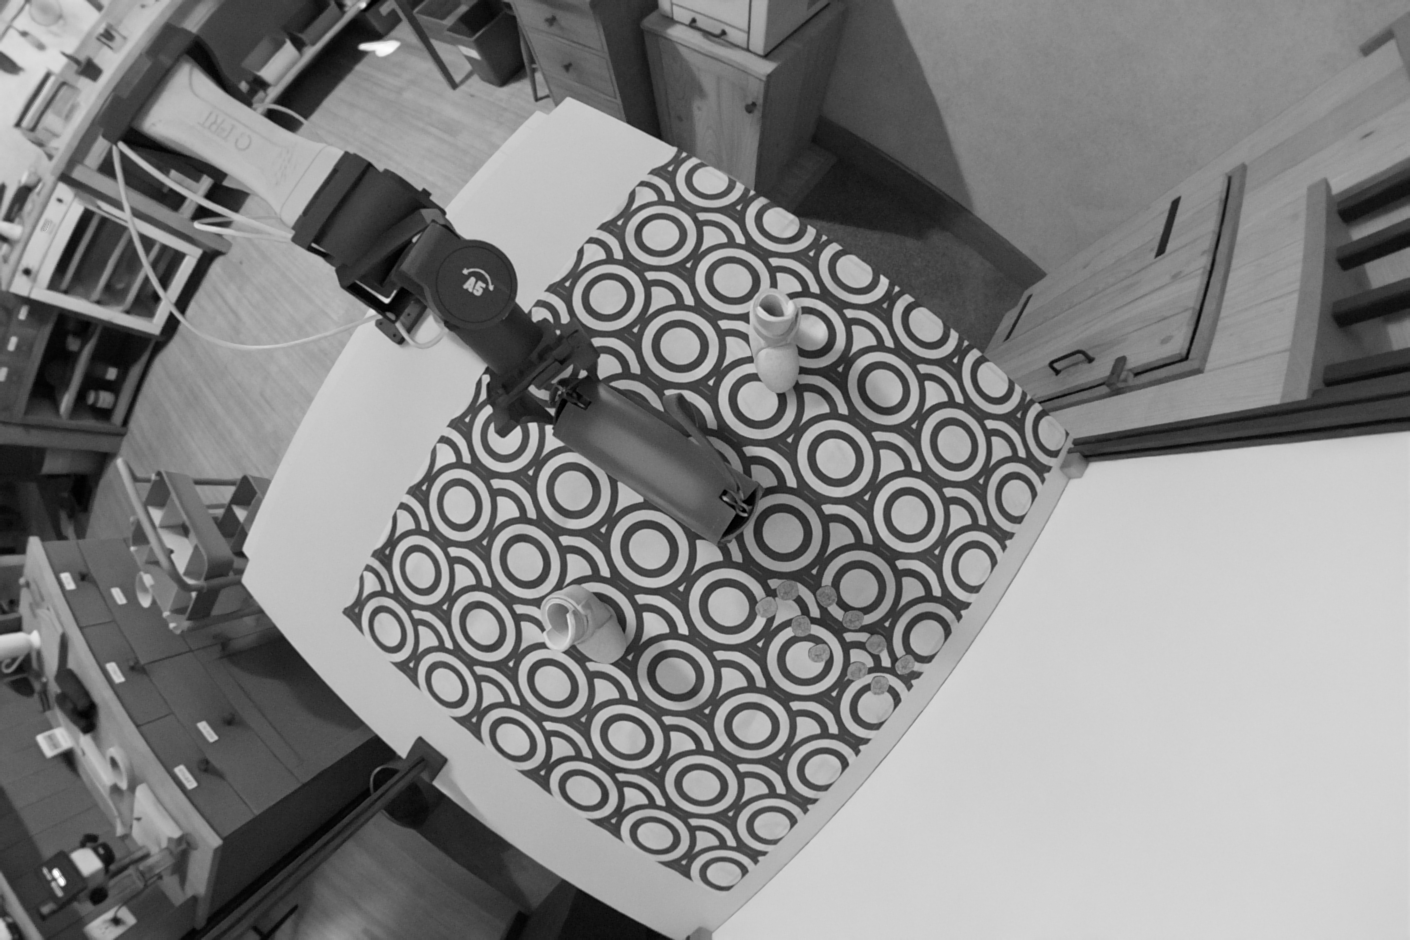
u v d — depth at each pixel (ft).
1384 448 0.528
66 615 1.699
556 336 1.076
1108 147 2.634
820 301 1.838
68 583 1.865
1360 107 0.825
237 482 3.078
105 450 4.375
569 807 1.747
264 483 3.235
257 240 4.793
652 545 1.796
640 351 1.826
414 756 1.714
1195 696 0.771
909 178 4.455
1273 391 1.155
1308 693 0.514
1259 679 0.637
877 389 1.825
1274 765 0.504
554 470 1.806
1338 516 0.605
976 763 1.309
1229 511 0.942
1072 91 2.450
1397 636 0.382
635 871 1.737
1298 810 0.410
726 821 1.749
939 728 1.603
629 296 1.835
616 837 1.742
